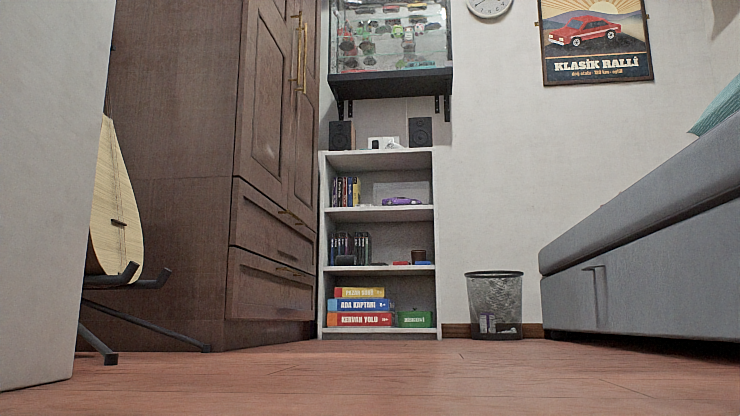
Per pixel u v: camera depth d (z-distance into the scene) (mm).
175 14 1569
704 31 2695
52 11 649
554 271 2241
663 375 743
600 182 2594
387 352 1329
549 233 2572
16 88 581
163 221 1430
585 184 2601
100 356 1182
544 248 2329
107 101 1291
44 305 636
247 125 1511
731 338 878
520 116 2717
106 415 426
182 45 1543
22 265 593
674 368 856
